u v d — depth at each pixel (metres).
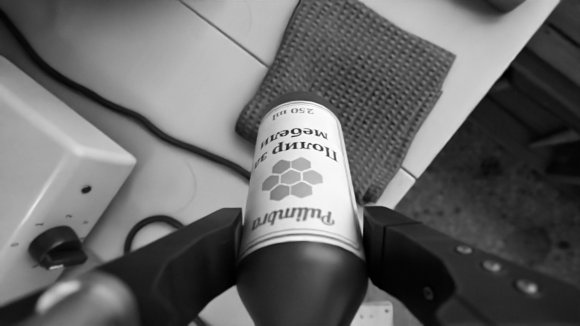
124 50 0.299
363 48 0.277
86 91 0.298
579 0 0.478
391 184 0.291
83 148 0.236
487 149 1.107
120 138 0.305
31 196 0.233
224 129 0.298
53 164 0.231
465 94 0.281
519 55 0.649
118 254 0.314
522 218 1.115
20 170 0.233
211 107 0.297
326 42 0.275
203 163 0.301
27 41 0.305
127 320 0.056
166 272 0.086
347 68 0.277
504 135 1.034
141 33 0.297
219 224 0.116
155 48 0.297
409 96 0.277
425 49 0.276
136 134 0.304
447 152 1.117
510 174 1.108
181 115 0.300
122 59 0.300
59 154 0.230
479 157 1.111
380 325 0.685
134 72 0.300
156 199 0.307
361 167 0.275
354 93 0.281
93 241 0.315
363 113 0.282
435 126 0.285
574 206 1.101
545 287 0.070
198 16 0.293
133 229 0.304
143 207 0.309
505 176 1.110
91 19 0.299
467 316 0.061
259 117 0.273
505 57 0.276
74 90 0.305
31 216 0.236
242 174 0.294
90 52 0.302
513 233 1.121
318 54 0.276
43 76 0.306
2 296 0.258
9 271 0.247
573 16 0.508
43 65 0.299
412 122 0.280
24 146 0.231
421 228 0.107
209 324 0.312
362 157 0.278
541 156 1.030
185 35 0.294
